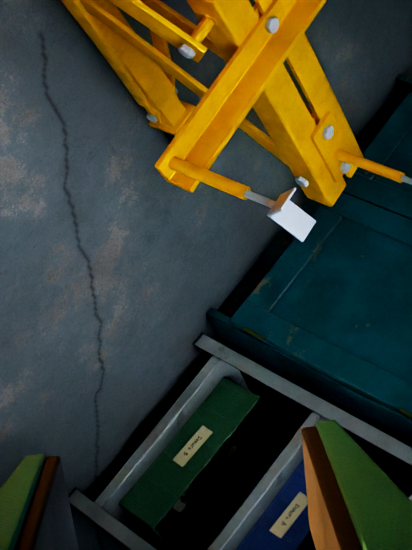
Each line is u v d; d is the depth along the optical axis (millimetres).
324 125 1363
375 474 95
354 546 83
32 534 93
